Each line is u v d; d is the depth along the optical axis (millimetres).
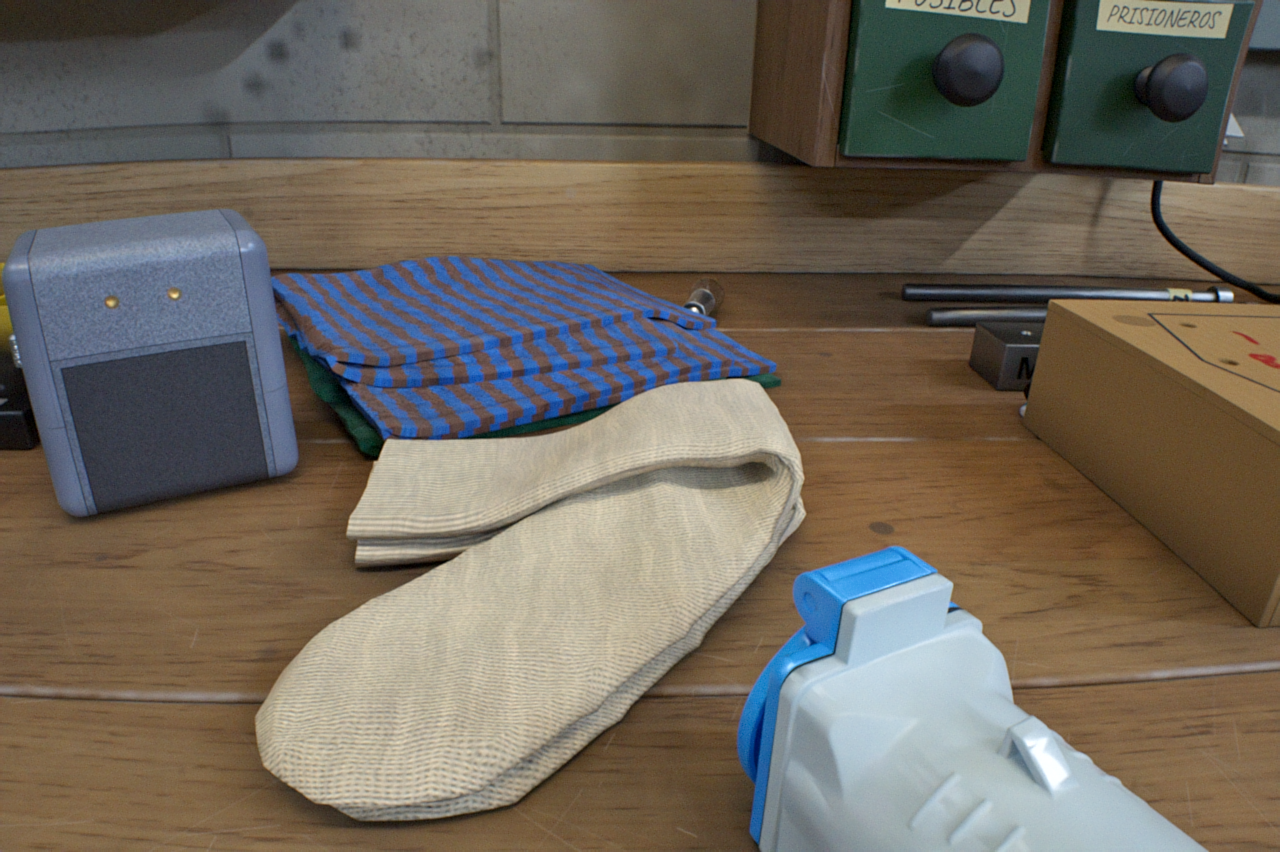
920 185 636
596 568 252
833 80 438
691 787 200
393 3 585
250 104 607
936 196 640
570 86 614
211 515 309
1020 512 323
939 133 440
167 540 293
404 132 621
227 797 193
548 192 625
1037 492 338
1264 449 253
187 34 584
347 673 210
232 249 291
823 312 564
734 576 253
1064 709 225
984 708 154
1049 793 135
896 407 416
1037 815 132
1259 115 640
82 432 287
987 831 134
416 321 424
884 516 318
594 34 600
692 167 622
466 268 504
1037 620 261
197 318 293
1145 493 312
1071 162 449
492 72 607
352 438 372
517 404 372
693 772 204
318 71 601
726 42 606
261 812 190
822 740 155
